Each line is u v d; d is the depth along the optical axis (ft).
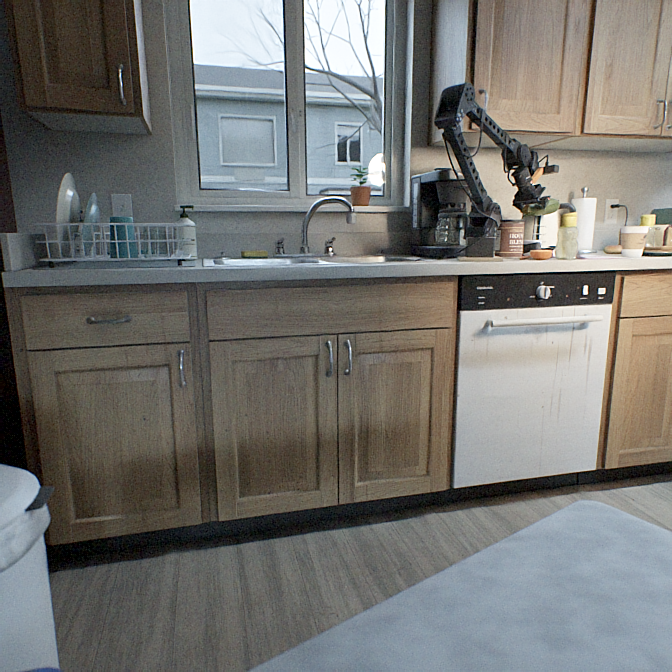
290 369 5.325
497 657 2.171
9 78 5.937
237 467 5.405
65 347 4.752
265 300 5.117
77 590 4.983
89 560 5.432
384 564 5.318
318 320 5.291
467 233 5.876
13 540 2.624
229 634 4.417
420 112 7.162
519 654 2.187
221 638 4.375
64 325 4.713
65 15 5.035
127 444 5.061
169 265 5.201
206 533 5.789
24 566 2.737
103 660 4.172
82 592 4.954
